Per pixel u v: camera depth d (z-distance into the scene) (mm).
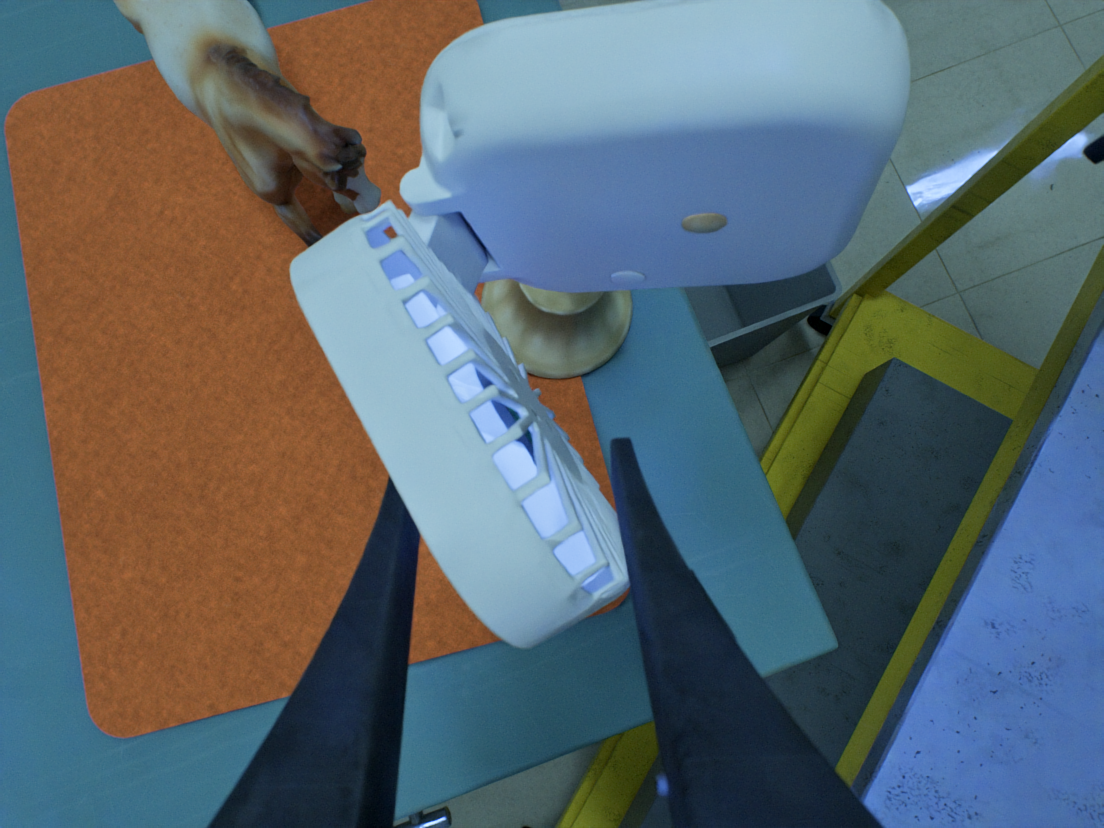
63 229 424
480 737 370
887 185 1347
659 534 115
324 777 87
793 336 1310
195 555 389
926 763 340
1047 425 365
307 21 438
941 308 1304
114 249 420
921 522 937
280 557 387
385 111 426
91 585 389
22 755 380
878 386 968
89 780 376
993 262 1313
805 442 1060
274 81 264
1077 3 1386
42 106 438
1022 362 1079
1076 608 348
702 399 392
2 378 414
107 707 379
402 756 371
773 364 1304
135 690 379
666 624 101
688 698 92
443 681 375
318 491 391
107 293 416
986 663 346
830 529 941
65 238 423
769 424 1287
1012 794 336
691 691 93
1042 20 1384
